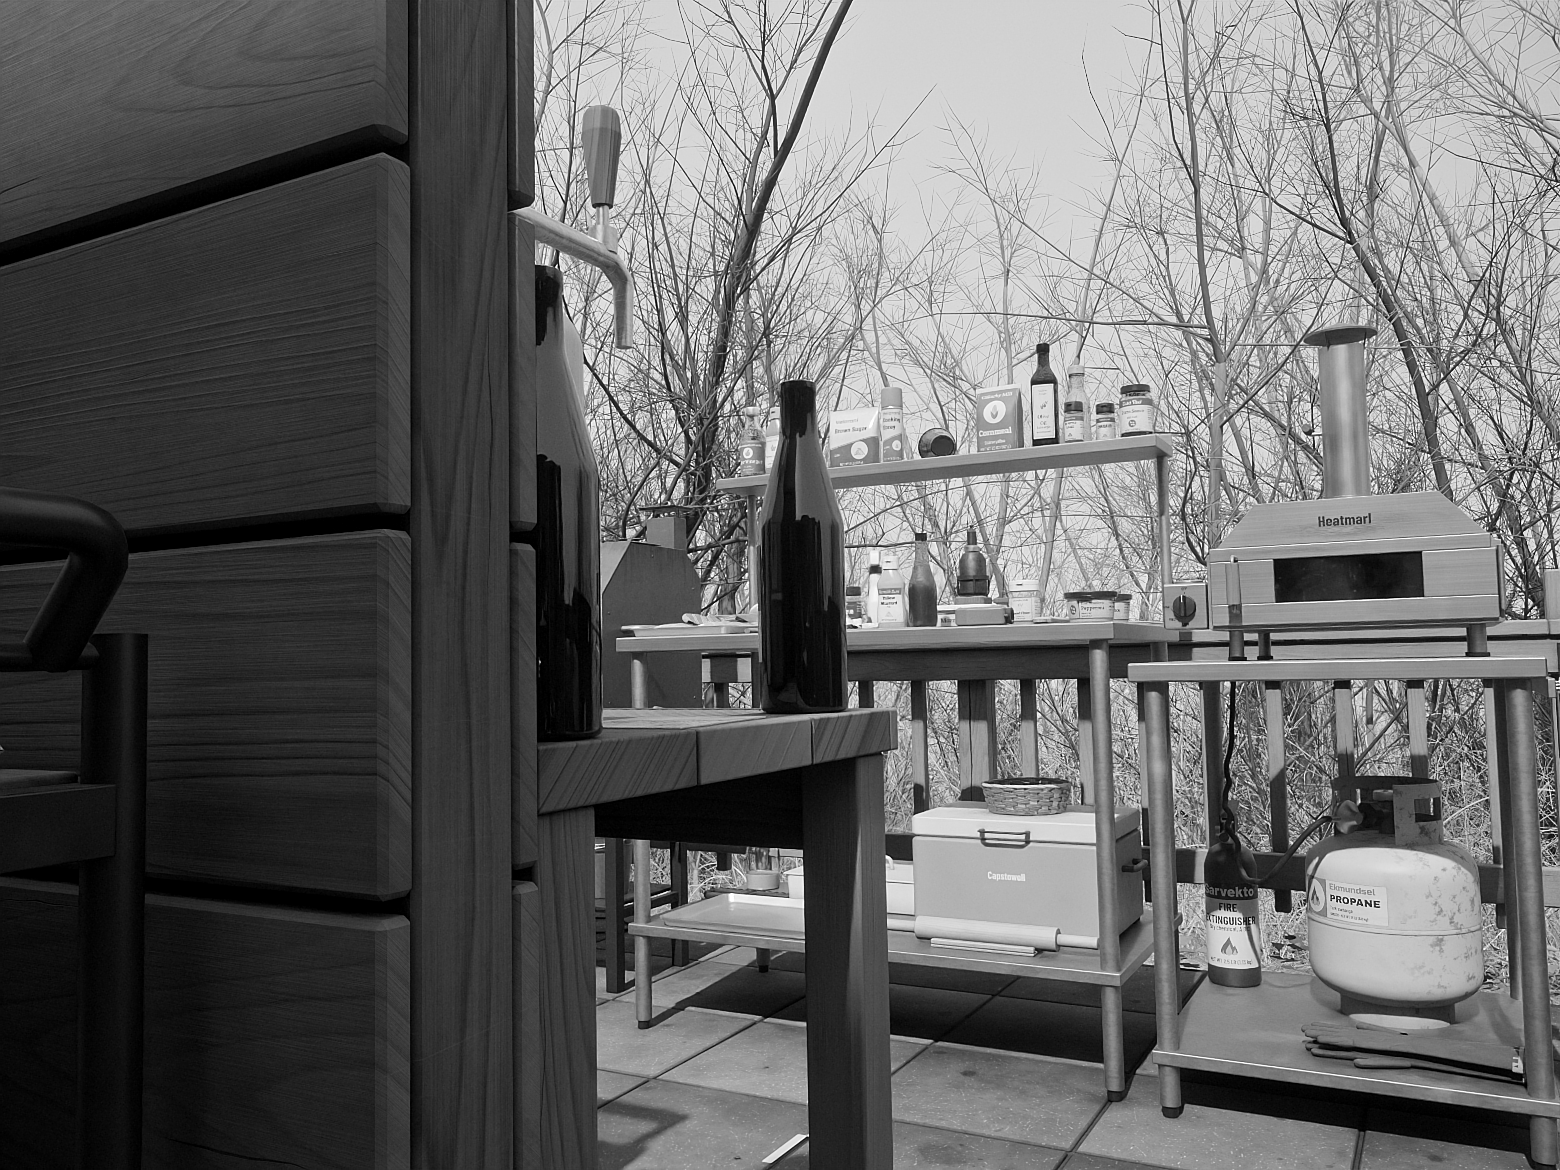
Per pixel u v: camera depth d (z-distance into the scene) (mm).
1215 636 3224
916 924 2557
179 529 509
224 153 502
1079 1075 2433
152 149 525
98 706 438
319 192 475
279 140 486
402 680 456
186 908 493
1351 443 2267
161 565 512
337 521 486
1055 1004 2937
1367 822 2385
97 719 438
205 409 502
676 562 3421
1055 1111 2243
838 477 3108
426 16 483
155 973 500
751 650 2911
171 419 512
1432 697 12034
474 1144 477
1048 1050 2595
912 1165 2017
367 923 447
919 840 2686
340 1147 446
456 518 485
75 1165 431
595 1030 567
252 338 490
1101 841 2315
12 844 405
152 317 522
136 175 530
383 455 454
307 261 477
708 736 656
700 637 2739
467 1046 476
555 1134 539
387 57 464
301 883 463
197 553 501
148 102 528
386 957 443
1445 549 2095
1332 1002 2485
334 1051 450
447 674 476
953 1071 2471
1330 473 2289
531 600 522
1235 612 2211
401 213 467
